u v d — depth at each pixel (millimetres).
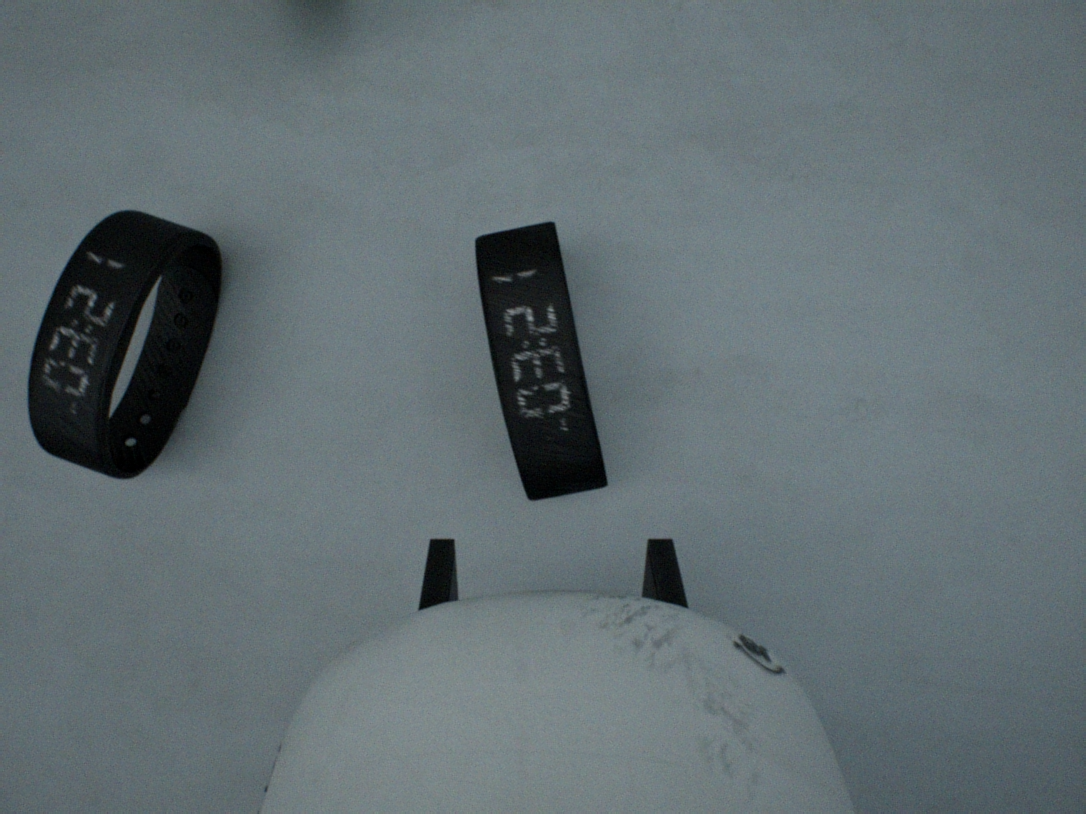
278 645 223
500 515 220
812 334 216
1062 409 211
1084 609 209
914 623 212
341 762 86
